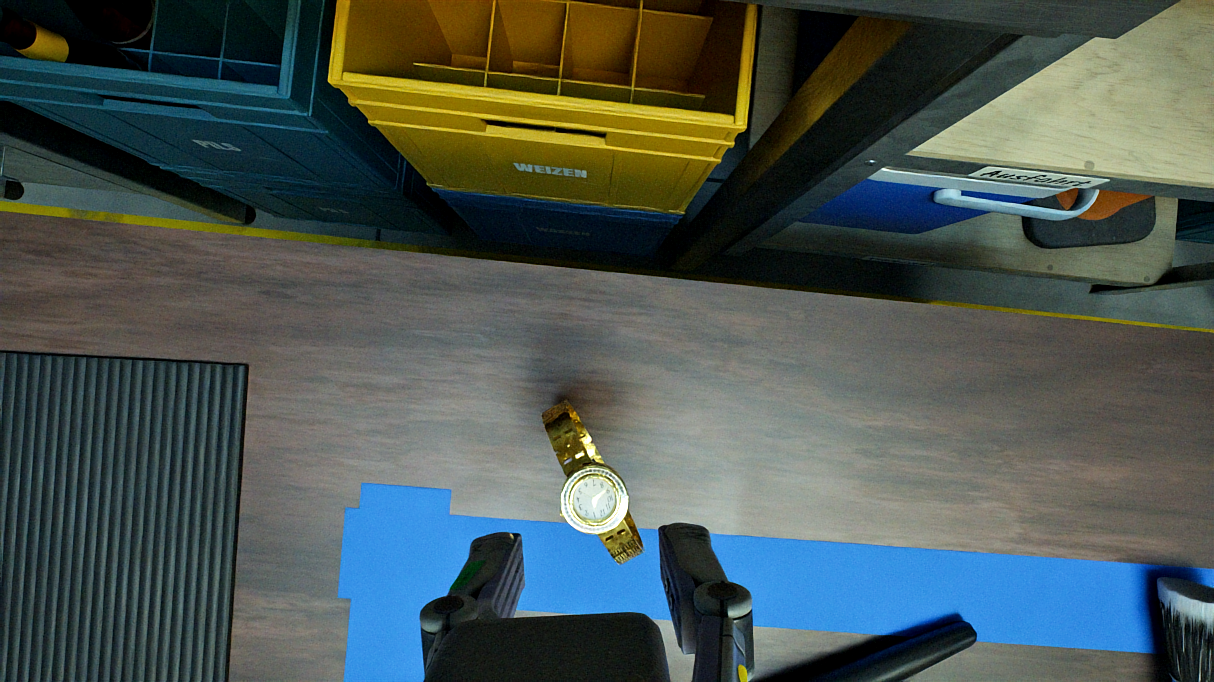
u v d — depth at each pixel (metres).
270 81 0.650
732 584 0.126
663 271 1.051
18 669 0.247
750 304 0.260
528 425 0.257
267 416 0.255
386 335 0.256
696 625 0.122
